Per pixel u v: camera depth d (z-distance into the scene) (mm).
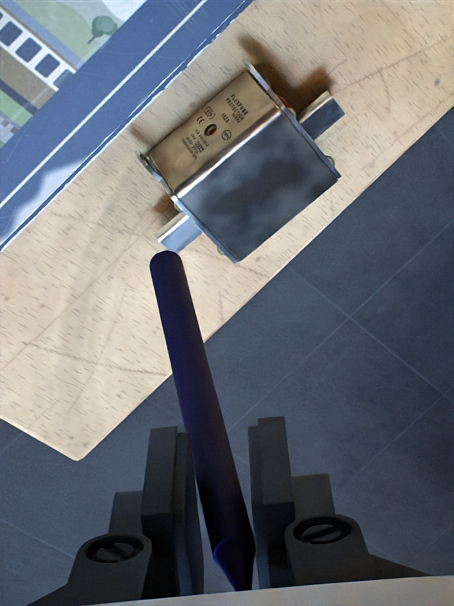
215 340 1683
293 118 506
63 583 1826
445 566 2121
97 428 597
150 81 471
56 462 1699
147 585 226
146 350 582
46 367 567
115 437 1712
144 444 1737
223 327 1676
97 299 557
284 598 199
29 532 1749
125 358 580
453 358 1861
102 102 468
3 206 477
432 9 538
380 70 545
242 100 513
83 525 1778
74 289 550
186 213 512
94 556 237
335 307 1727
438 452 1961
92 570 228
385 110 558
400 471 1953
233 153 504
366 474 1929
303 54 528
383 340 1791
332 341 1758
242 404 1762
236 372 1726
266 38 518
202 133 515
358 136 560
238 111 511
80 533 1785
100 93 466
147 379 592
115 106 471
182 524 241
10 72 449
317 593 200
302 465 1869
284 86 533
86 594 221
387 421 1883
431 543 2075
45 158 472
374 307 1752
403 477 1963
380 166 573
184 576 244
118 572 226
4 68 448
